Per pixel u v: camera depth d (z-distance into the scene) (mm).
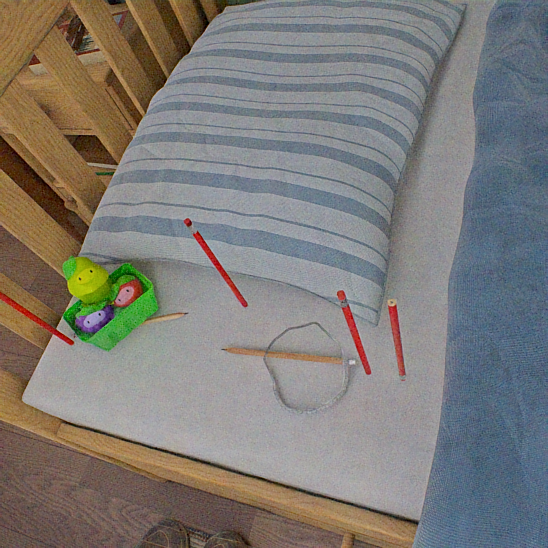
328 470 560
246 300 694
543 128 618
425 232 673
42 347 776
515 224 562
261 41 813
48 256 765
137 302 672
